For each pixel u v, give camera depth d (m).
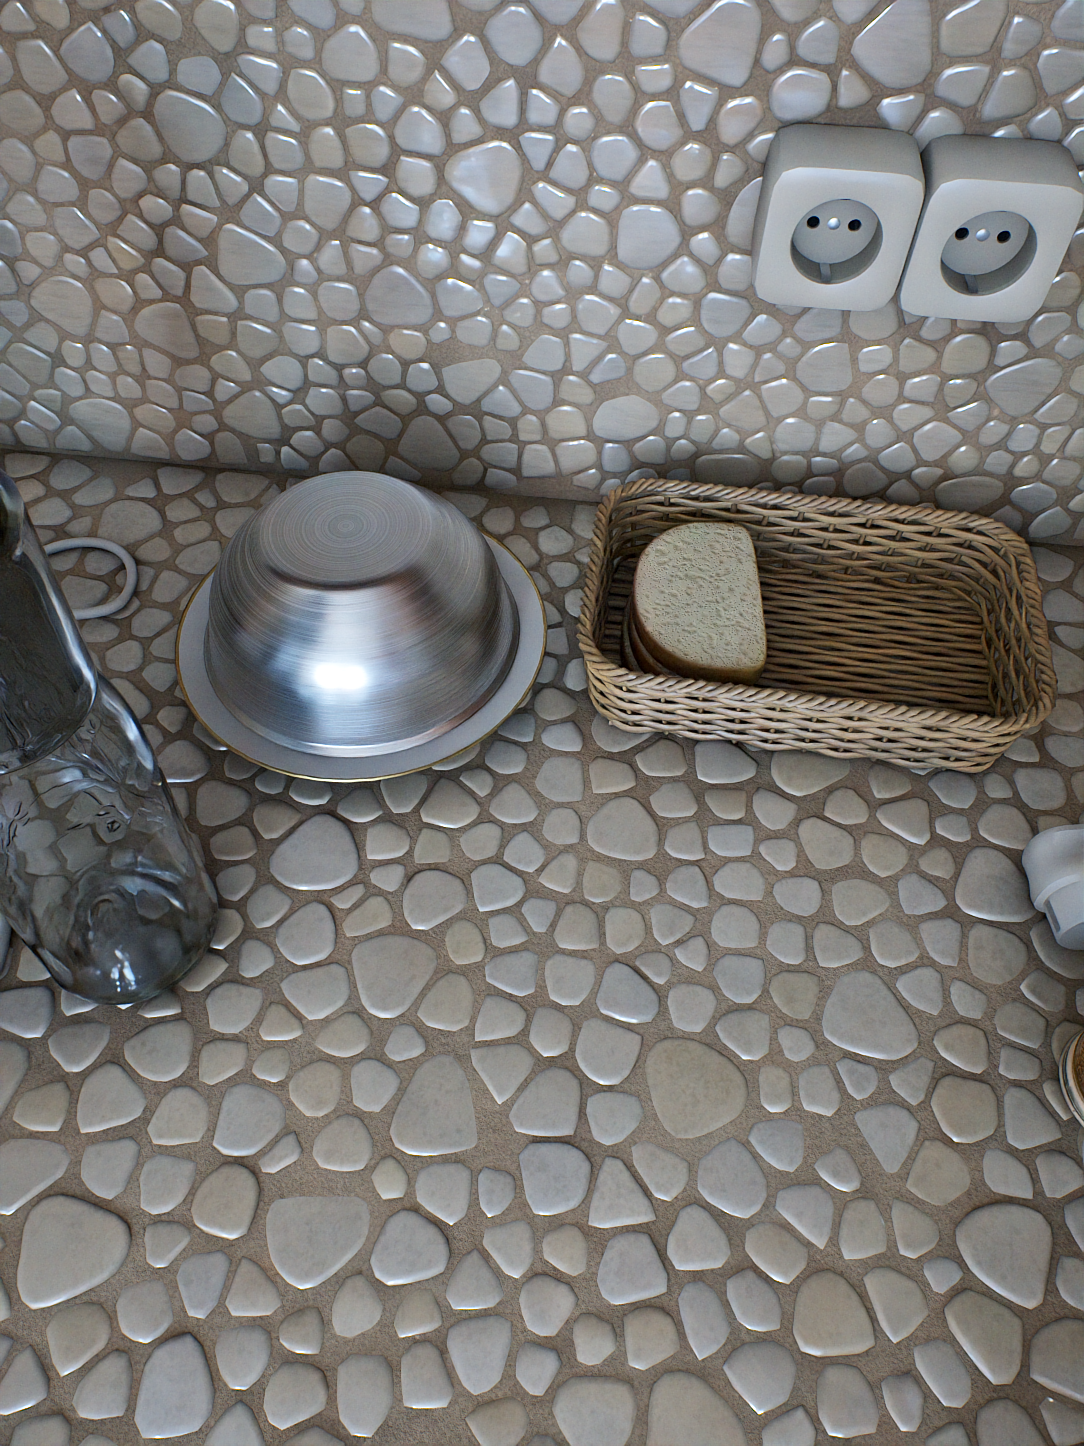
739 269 0.553
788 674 0.593
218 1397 0.393
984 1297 0.416
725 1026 0.479
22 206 0.570
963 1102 0.460
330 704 0.521
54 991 0.485
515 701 0.562
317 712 0.526
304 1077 0.462
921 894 0.521
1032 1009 0.488
